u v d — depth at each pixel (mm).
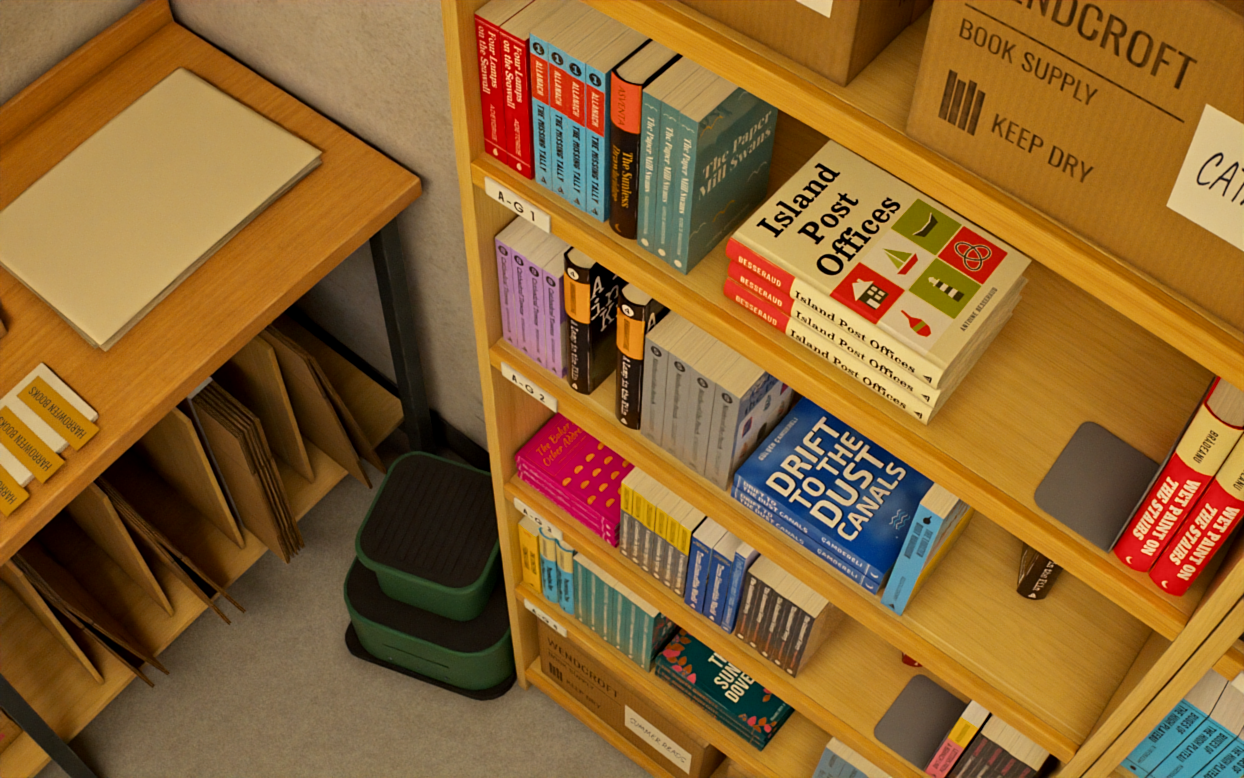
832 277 1280
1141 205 925
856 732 1823
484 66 1379
